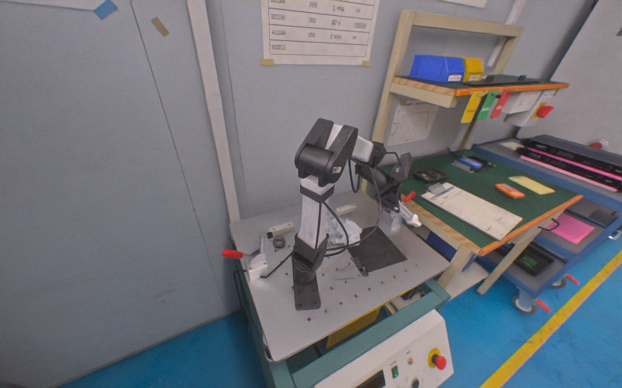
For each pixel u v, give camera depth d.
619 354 1.269
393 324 0.692
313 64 0.779
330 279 0.679
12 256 0.677
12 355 0.850
